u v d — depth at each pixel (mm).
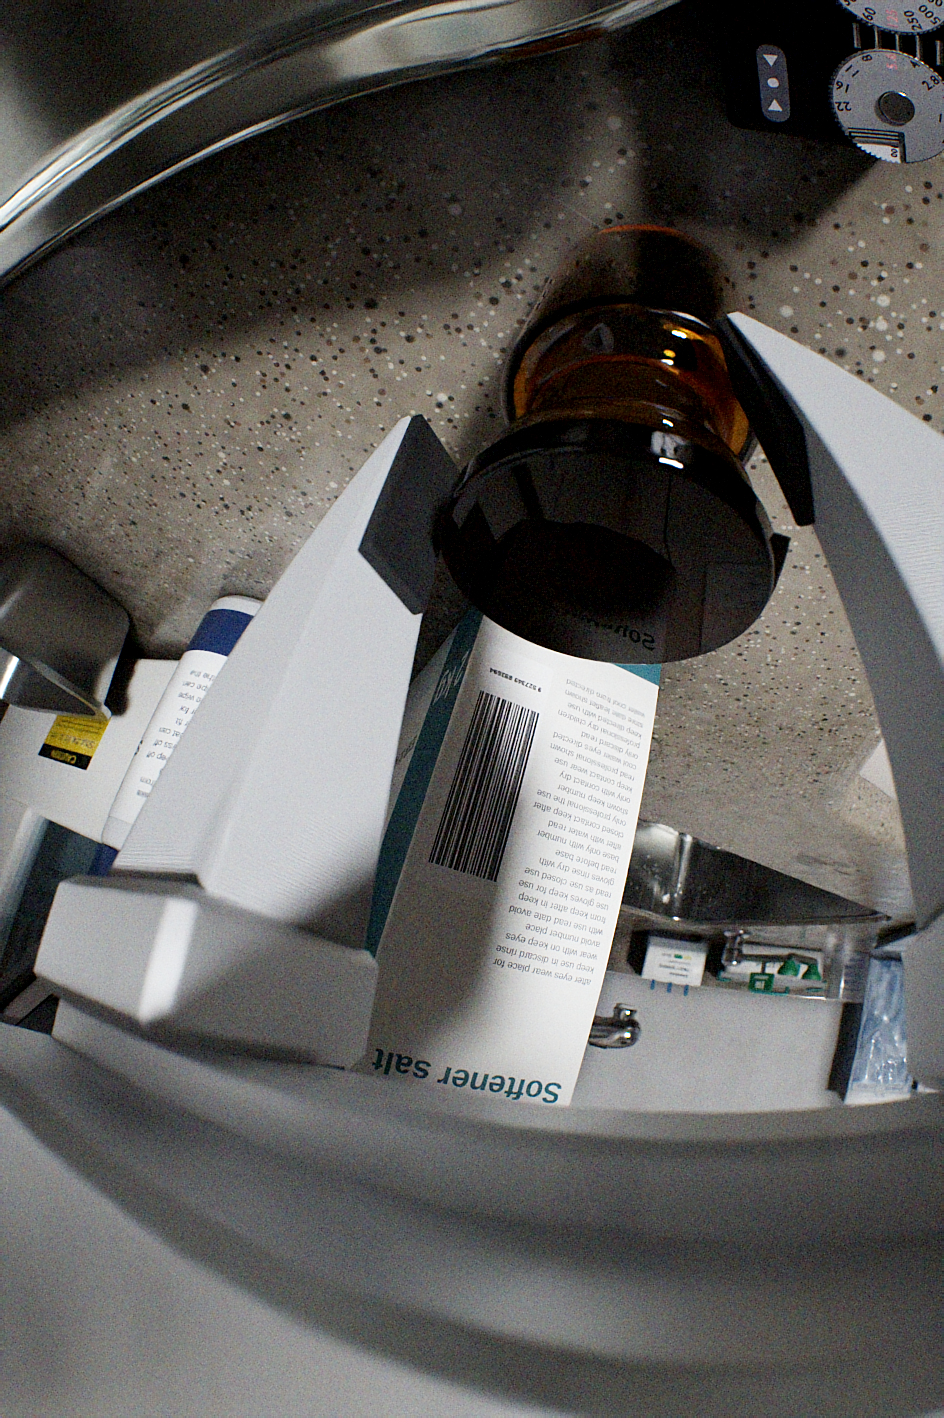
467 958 153
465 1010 148
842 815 326
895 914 535
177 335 130
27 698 353
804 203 68
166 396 153
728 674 223
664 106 59
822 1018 929
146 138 50
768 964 910
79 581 273
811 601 170
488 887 161
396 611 68
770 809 341
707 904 867
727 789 330
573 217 86
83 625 277
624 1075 1001
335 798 53
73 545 254
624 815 185
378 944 147
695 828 411
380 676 63
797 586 166
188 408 158
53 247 71
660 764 321
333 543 62
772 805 335
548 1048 152
